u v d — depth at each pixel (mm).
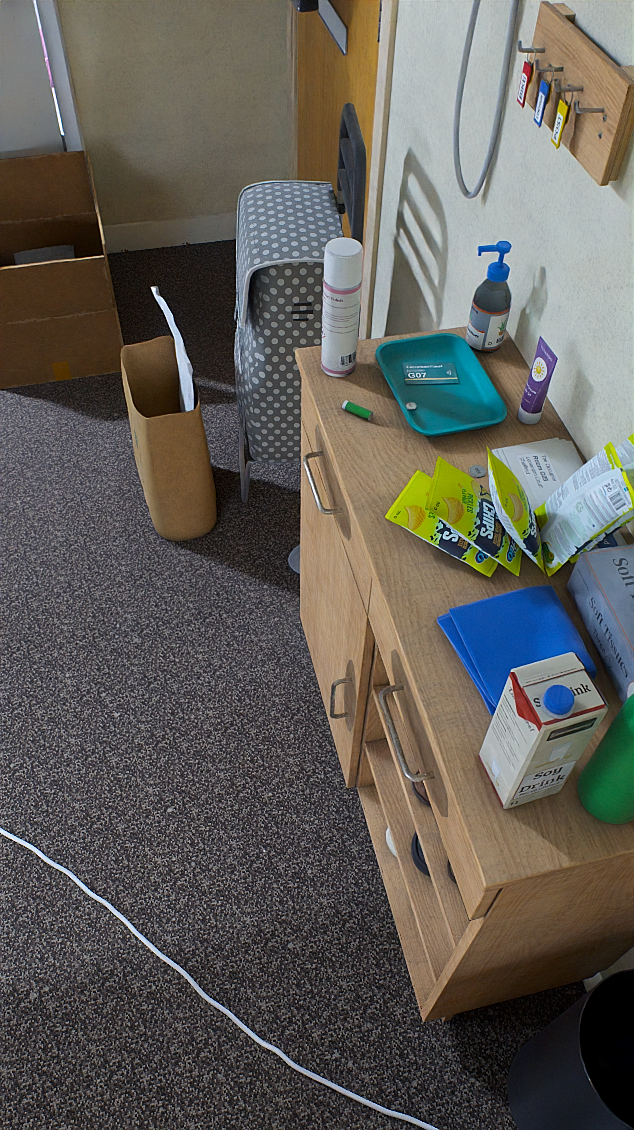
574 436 1296
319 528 1553
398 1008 1567
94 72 2634
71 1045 1521
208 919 1659
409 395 1352
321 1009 1564
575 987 1594
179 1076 1494
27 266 2295
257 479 2397
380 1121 1458
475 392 1359
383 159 1949
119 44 2590
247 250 1762
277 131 2904
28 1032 1533
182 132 2834
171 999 1570
